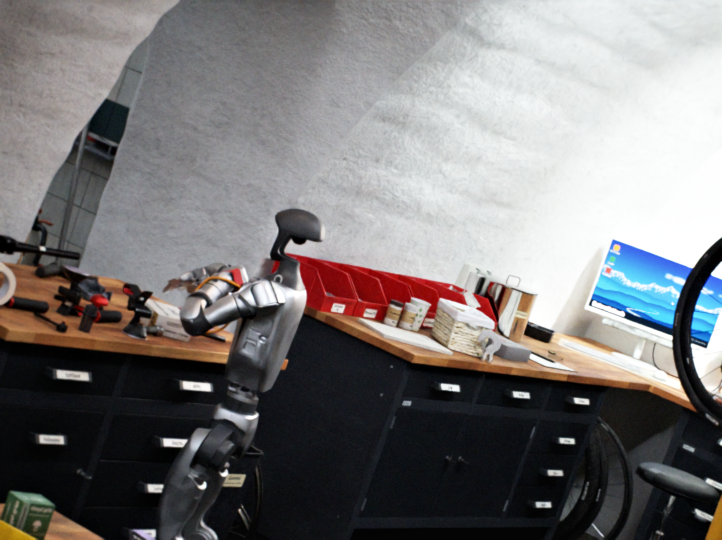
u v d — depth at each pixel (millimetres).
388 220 7989
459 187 8213
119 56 6304
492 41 7510
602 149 8743
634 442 9582
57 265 6096
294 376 7437
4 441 5277
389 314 7644
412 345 7364
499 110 7966
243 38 7606
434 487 7663
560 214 8918
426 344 7424
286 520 7408
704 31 8241
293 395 7433
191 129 7695
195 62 7711
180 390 5737
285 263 5473
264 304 5336
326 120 7429
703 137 9236
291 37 7492
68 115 6322
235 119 7600
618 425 9632
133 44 6308
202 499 5664
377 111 7443
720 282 9285
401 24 7339
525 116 8128
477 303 8410
